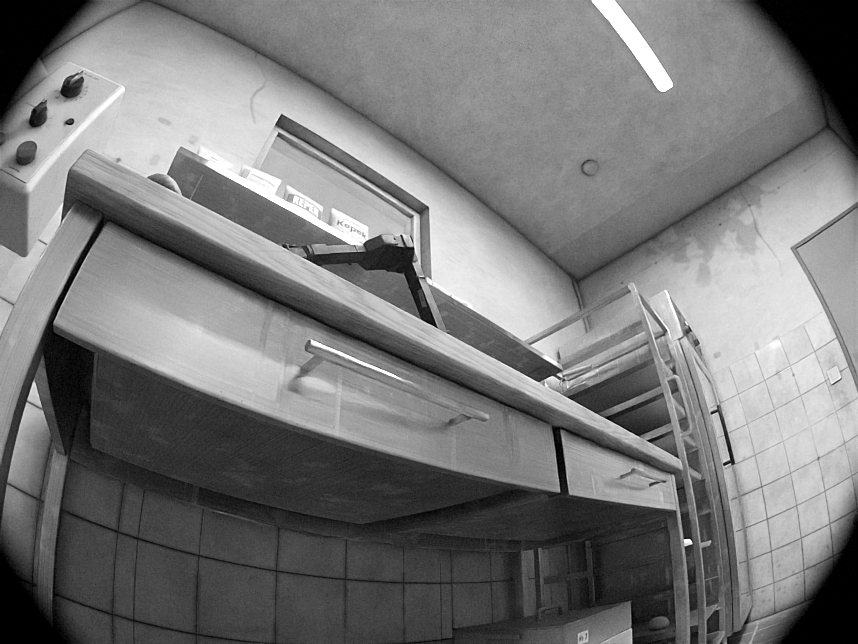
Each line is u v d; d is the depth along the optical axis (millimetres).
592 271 3263
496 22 1702
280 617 820
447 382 558
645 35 1632
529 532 1098
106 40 1068
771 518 1546
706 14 1398
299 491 656
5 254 550
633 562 1183
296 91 1846
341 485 612
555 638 657
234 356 365
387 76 1983
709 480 1444
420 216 2214
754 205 2241
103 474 663
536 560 1450
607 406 1815
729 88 1771
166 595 664
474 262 2247
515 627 747
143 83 1169
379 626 978
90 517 627
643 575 1518
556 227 2895
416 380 520
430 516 827
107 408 413
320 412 406
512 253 2667
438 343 531
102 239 303
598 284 3194
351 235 1229
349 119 2060
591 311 1756
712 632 1108
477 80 2004
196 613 689
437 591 1166
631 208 2706
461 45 1828
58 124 376
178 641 618
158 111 1186
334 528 986
